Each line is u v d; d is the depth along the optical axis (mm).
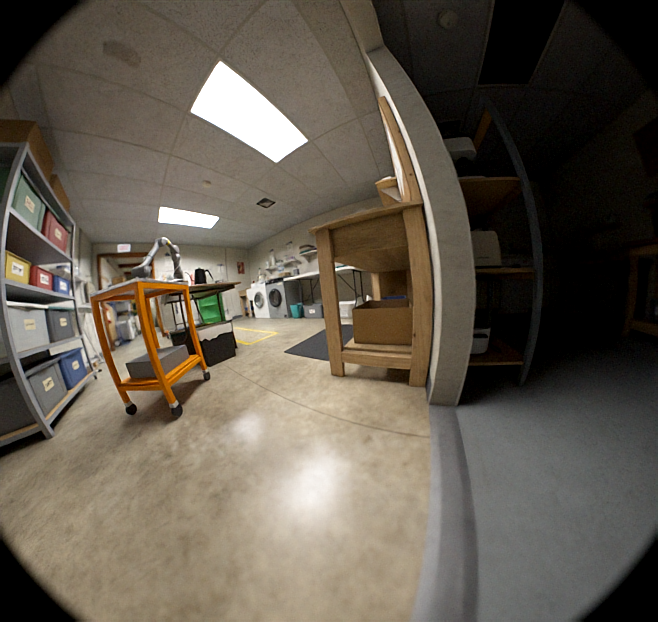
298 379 906
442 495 180
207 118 555
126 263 2805
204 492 202
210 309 2613
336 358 880
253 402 679
